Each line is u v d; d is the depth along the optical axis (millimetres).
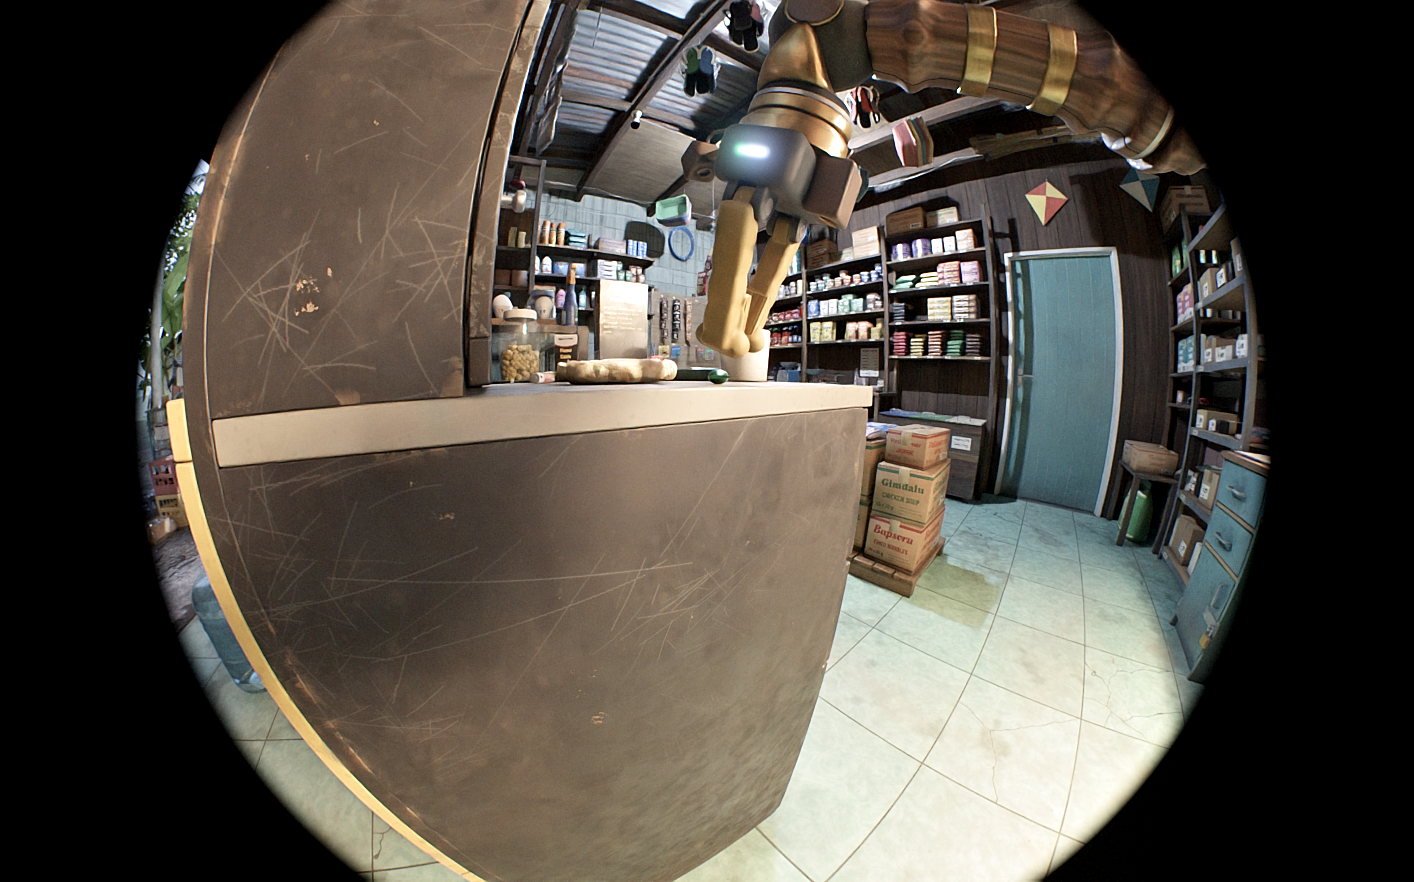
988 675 679
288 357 69
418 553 108
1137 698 320
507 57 91
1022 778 328
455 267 106
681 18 1143
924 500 1155
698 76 1151
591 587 158
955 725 554
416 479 107
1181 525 688
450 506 116
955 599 1094
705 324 197
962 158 1700
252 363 59
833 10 88
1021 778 330
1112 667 471
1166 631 440
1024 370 1992
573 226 2866
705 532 198
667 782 213
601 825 174
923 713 626
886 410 3050
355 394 89
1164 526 828
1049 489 1855
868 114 1285
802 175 139
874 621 1064
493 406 124
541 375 400
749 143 133
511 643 134
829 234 3313
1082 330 1552
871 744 573
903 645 912
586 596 157
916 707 653
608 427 156
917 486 1178
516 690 135
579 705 158
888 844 308
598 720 166
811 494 259
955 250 2085
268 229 53
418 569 108
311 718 64
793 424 234
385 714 90
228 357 51
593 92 1728
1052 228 1535
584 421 148
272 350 65
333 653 79
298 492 75
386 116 70
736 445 204
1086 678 494
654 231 3377
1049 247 1597
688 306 3637
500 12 79
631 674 178
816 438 253
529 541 138
